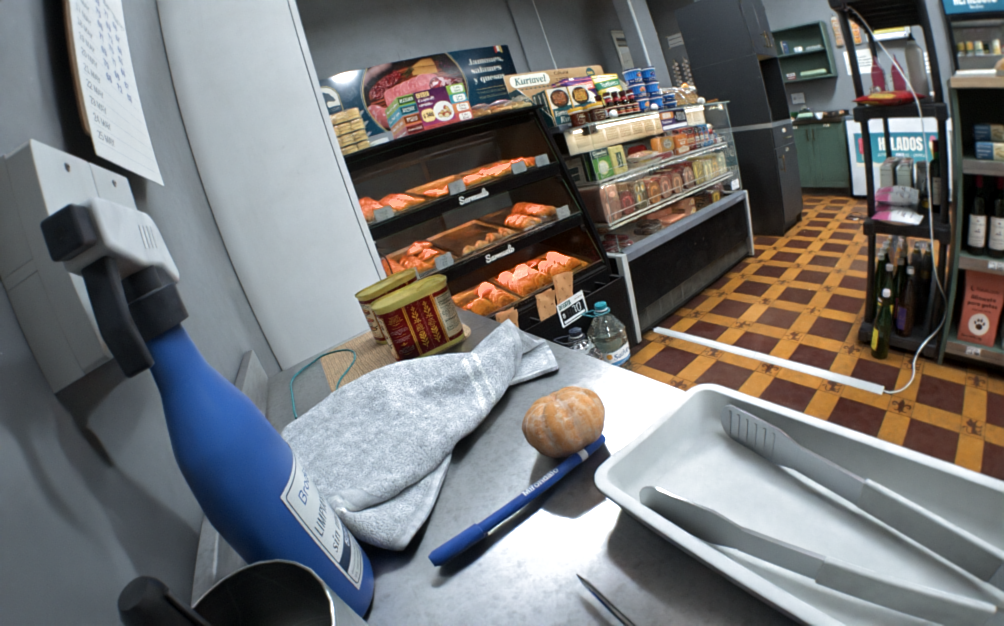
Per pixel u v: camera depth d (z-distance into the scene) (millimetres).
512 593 186
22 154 94
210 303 522
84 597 80
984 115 696
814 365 1355
